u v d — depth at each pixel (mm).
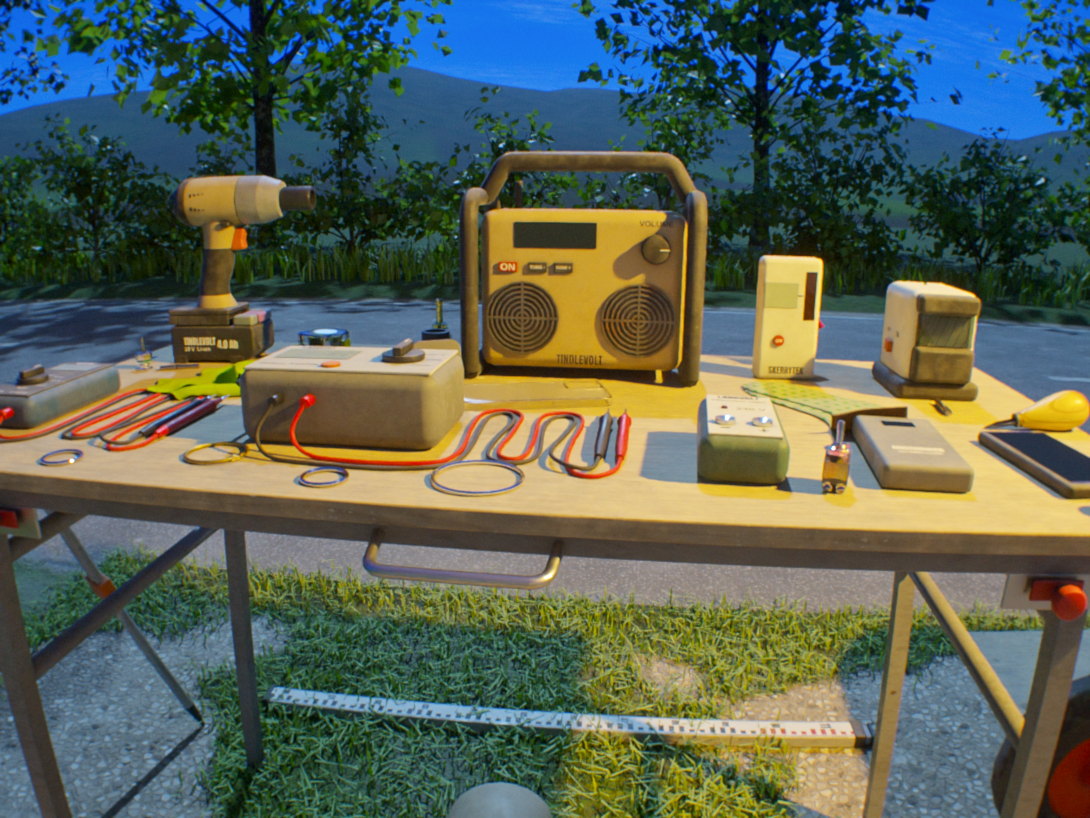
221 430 743
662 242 879
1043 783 641
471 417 794
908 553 552
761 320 947
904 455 615
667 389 913
